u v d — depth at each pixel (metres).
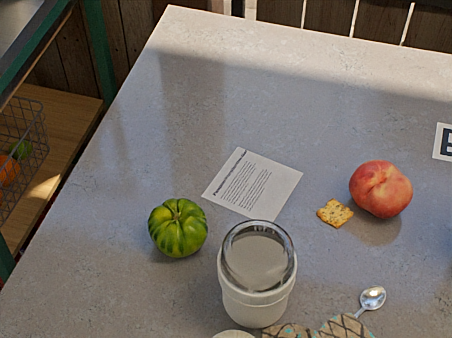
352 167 1.111
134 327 0.931
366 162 1.028
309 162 1.119
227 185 1.088
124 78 1.826
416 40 1.549
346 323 0.871
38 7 1.302
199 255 1.004
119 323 0.935
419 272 0.983
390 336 0.920
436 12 1.480
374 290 0.960
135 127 1.174
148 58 1.290
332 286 0.969
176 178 1.100
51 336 0.925
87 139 2.093
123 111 1.199
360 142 1.147
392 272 0.984
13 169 1.565
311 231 1.030
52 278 0.982
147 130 1.169
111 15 1.662
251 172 1.106
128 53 1.747
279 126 1.172
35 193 1.592
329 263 0.994
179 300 0.957
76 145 1.688
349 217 1.041
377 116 1.185
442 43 1.536
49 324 0.936
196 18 1.367
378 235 1.025
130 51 1.739
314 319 0.936
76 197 1.076
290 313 0.942
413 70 1.260
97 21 1.578
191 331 0.926
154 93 1.228
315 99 1.214
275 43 1.315
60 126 1.731
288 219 1.045
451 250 1.007
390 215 1.006
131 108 1.204
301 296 0.959
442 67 1.264
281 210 1.056
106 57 1.669
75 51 1.798
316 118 1.184
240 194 1.076
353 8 1.532
